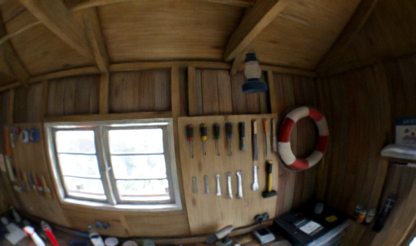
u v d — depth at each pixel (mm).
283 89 1179
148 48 866
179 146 914
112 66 846
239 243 835
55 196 656
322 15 749
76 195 765
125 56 873
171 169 909
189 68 964
